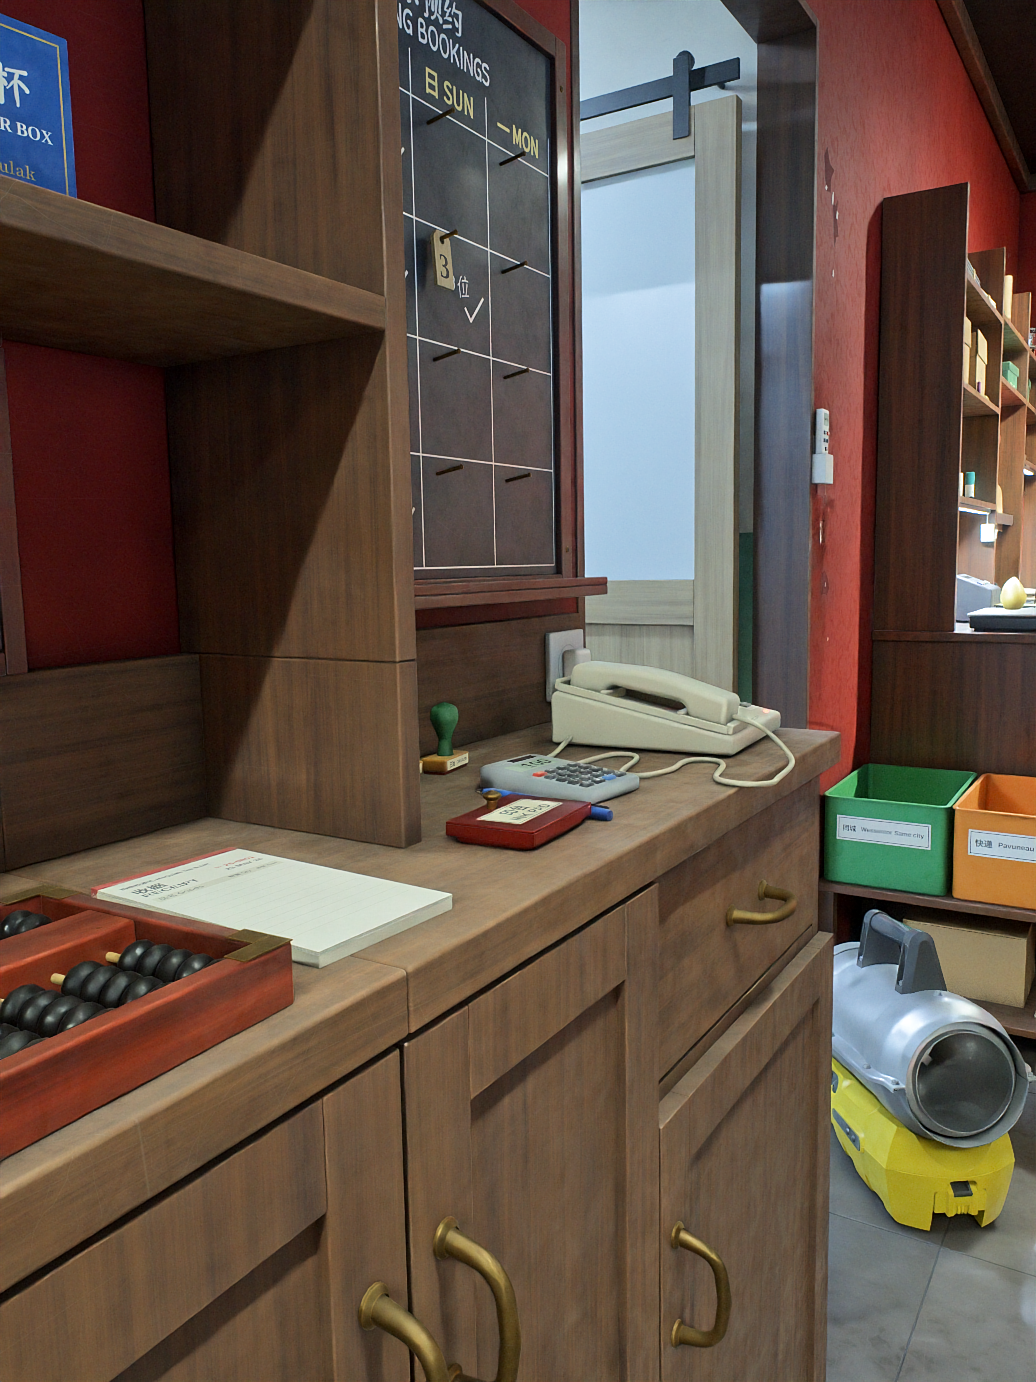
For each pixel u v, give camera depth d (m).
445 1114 0.549
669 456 2.295
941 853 2.247
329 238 0.700
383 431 0.694
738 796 0.900
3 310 0.611
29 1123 0.359
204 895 0.603
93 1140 0.364
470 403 1.123
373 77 0.667
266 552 0.762
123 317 0.634
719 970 0.938
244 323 0.655
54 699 0.711
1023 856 2.158
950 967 2.359
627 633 2.392
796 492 2.223
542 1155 0.656
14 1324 0.343
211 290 0.575
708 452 2.233
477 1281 0.598
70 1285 0.360
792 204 2.162
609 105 2.276
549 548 1.279
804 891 1.153
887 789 2.687
